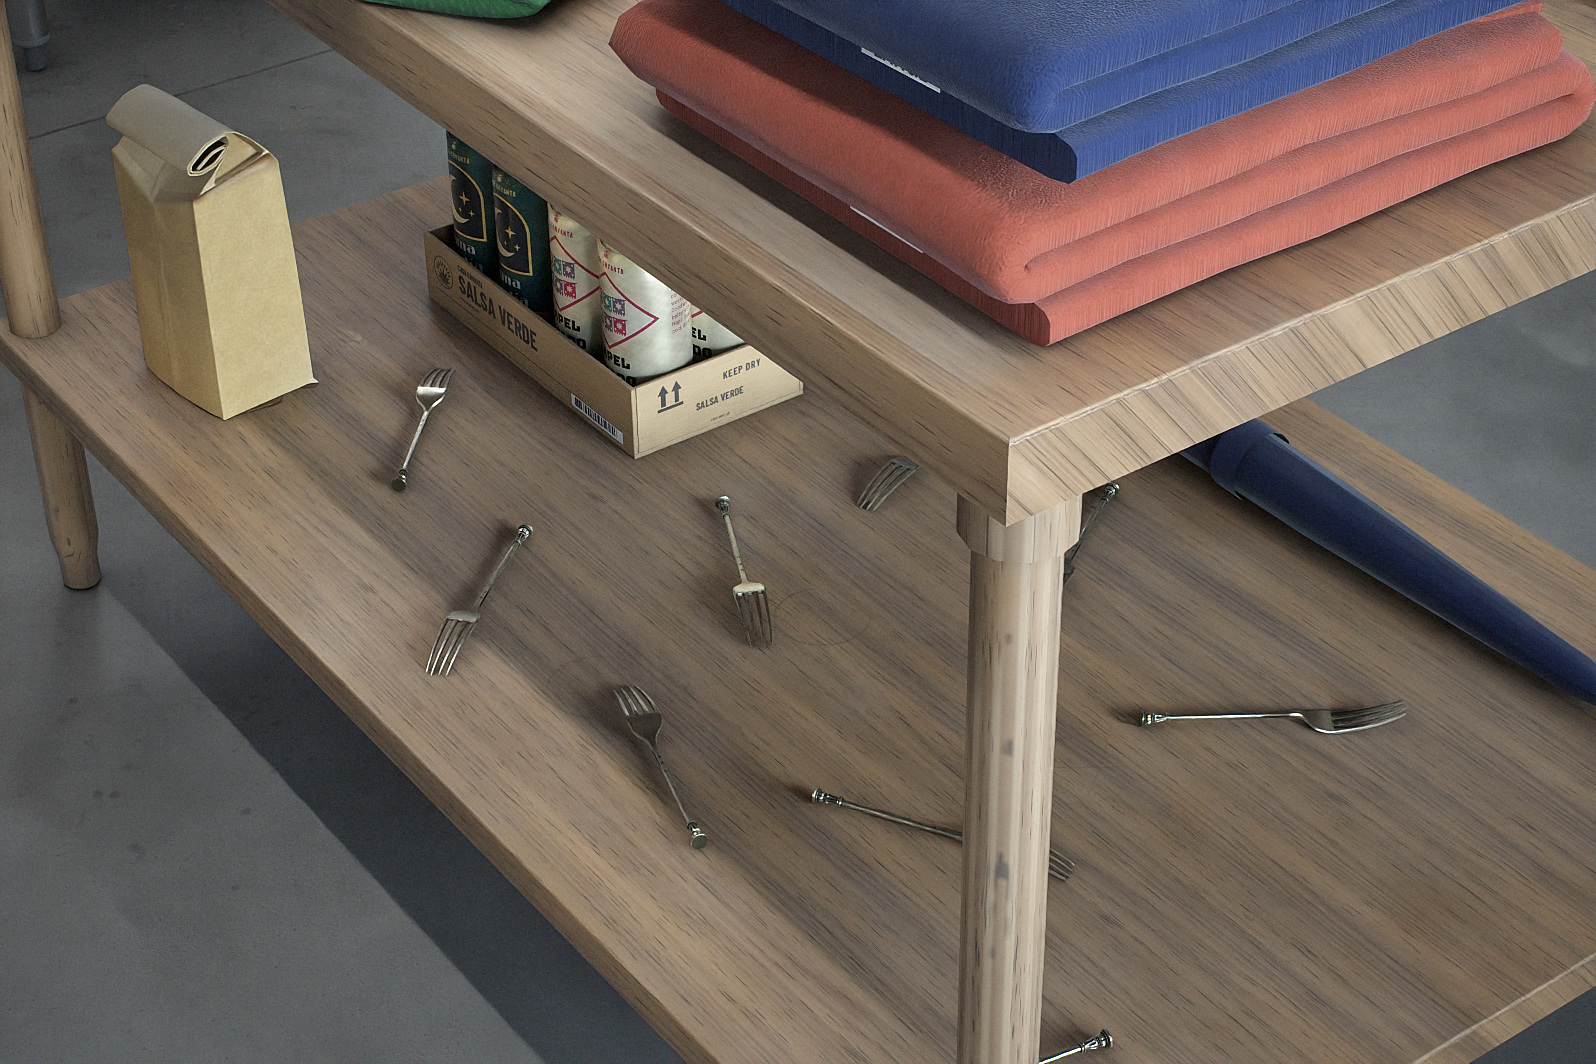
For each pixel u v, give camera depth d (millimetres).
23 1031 2006
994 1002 1372
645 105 1383
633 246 1333
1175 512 2072
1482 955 1690
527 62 1423
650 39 1326
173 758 2252
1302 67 1201
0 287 2866
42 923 2097
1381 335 1249
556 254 2148
